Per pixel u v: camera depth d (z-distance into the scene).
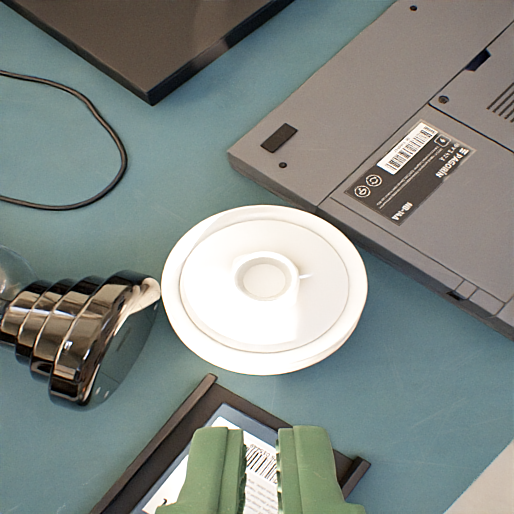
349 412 0.351
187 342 0.340
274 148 0.363
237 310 0.294
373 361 0.359
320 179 0.359
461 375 0.356
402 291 0.370
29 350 0.295
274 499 0.327
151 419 0.352
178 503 0.109
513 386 0.354
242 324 0.294
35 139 0.401
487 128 0.367
